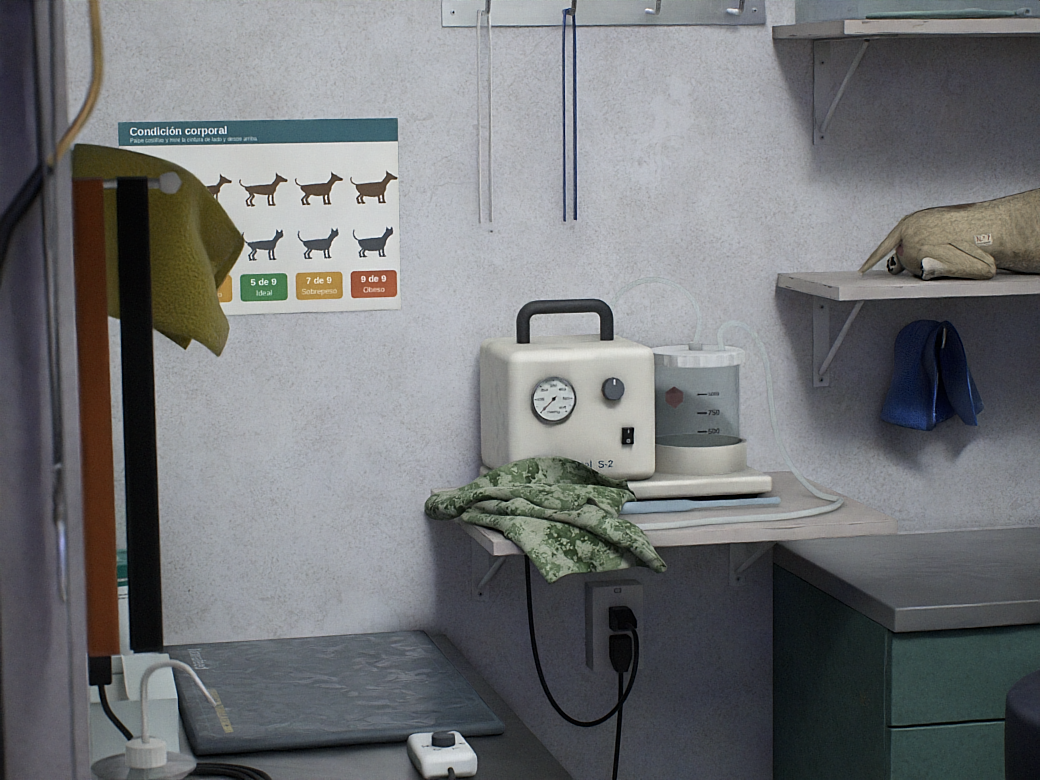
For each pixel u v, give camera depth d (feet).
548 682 10.958
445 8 10.491
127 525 6.732
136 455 6.671
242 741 8.885
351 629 10.732
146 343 6.641
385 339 10.615
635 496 10.119
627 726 11.064
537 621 10.914
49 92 4.162
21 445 4.221
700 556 11.046
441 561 10.785
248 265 10.442
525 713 10.951
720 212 10.878
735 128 10.848
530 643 10.918
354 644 10.383
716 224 10.880
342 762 8.758
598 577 10.952
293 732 8.980
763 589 11.130
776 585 11.067
